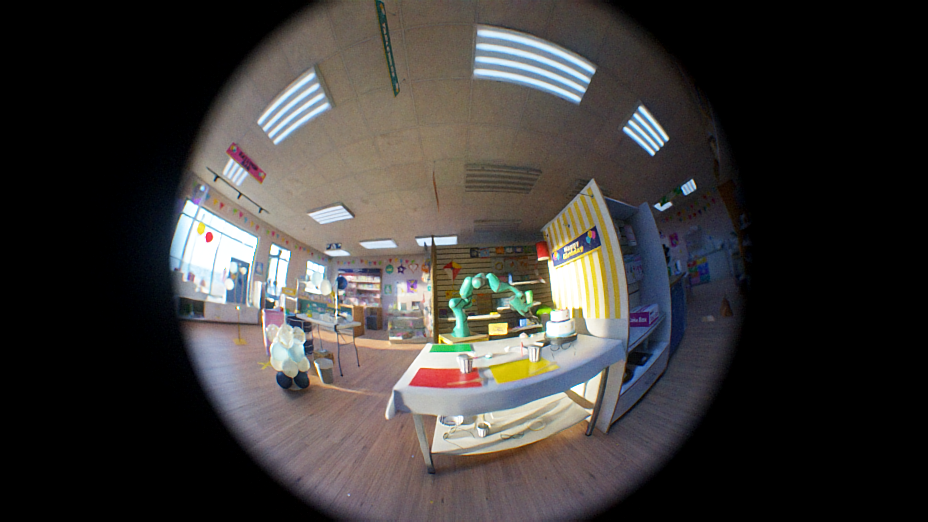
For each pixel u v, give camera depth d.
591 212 0.818
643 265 0.889
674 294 0.498
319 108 0.703
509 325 2.793
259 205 1.505
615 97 0.569
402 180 2.336
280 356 0.572
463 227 4.200
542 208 3.306
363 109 1.015
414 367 0.688
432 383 0.517
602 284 0.739
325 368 1.038
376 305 5.416
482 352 0.941
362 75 0.620
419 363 0.752
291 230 3.039
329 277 5.703
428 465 0.304
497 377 0.548
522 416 0.650
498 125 1.462
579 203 0.931
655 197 1.906
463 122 1.434
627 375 0.447
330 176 1.826
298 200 2.037
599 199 0.720
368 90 0.813
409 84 0.883
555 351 0.710
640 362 0.473
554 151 1.738
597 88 0.598
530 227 4.299
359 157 1.679
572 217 1.040
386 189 2.486
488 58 0.623
